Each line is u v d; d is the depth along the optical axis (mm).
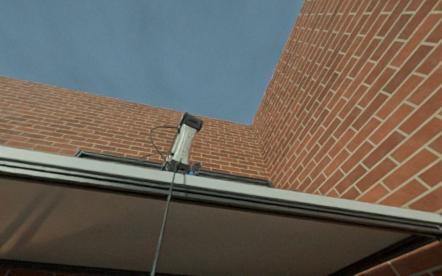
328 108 1159
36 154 404
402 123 742
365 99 919
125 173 415
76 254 733
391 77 813
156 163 1457
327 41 1273
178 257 734
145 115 2163
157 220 542
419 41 730
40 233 614
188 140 681
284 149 1595
